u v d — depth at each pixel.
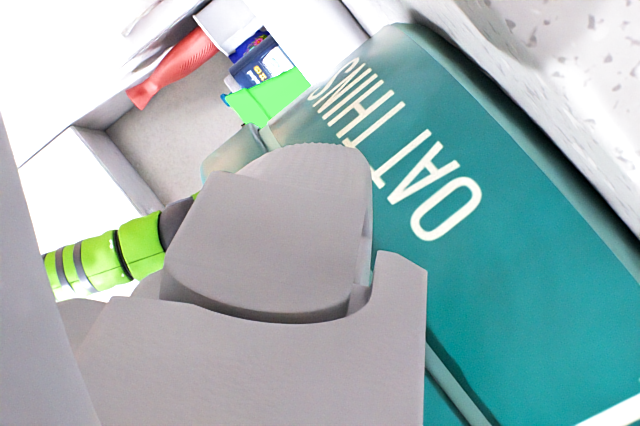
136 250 2.178
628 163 0.144
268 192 0.110
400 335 0.088
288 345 0.084
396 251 0.175
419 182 0.178
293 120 0.205
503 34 0.150
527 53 0.146
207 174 0.206
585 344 0.166
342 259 0.099
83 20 2.721
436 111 0.183
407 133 0.184
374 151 0.185
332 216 0.107
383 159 0.183
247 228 0.101
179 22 2.755
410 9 0.211
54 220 2.880
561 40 0.142
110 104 3.006
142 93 2.822
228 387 0.077
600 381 0.165
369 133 0.188
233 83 2.938
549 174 0.171
